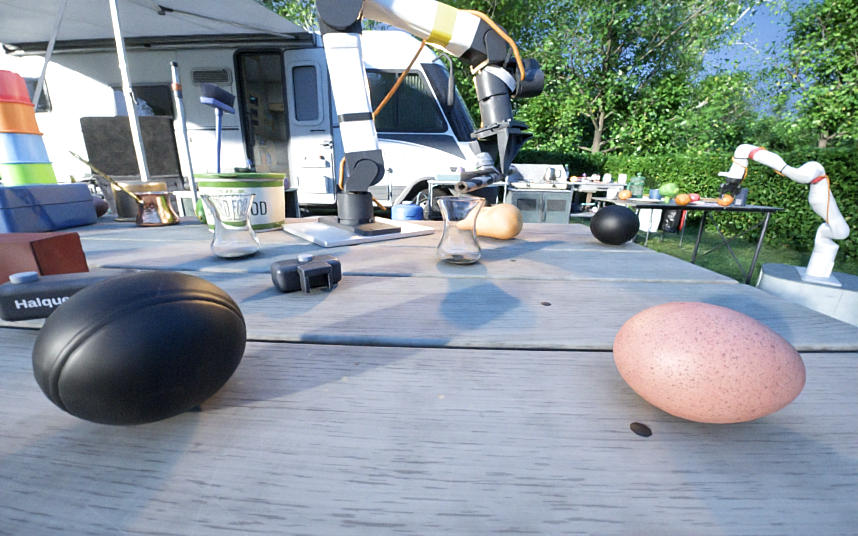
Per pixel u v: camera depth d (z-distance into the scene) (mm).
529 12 10984
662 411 150
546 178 3629
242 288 300
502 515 102
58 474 108
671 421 143
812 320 249
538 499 107
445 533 96
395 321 241
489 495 109
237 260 393
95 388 104
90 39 3622
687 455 125
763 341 122
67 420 133
